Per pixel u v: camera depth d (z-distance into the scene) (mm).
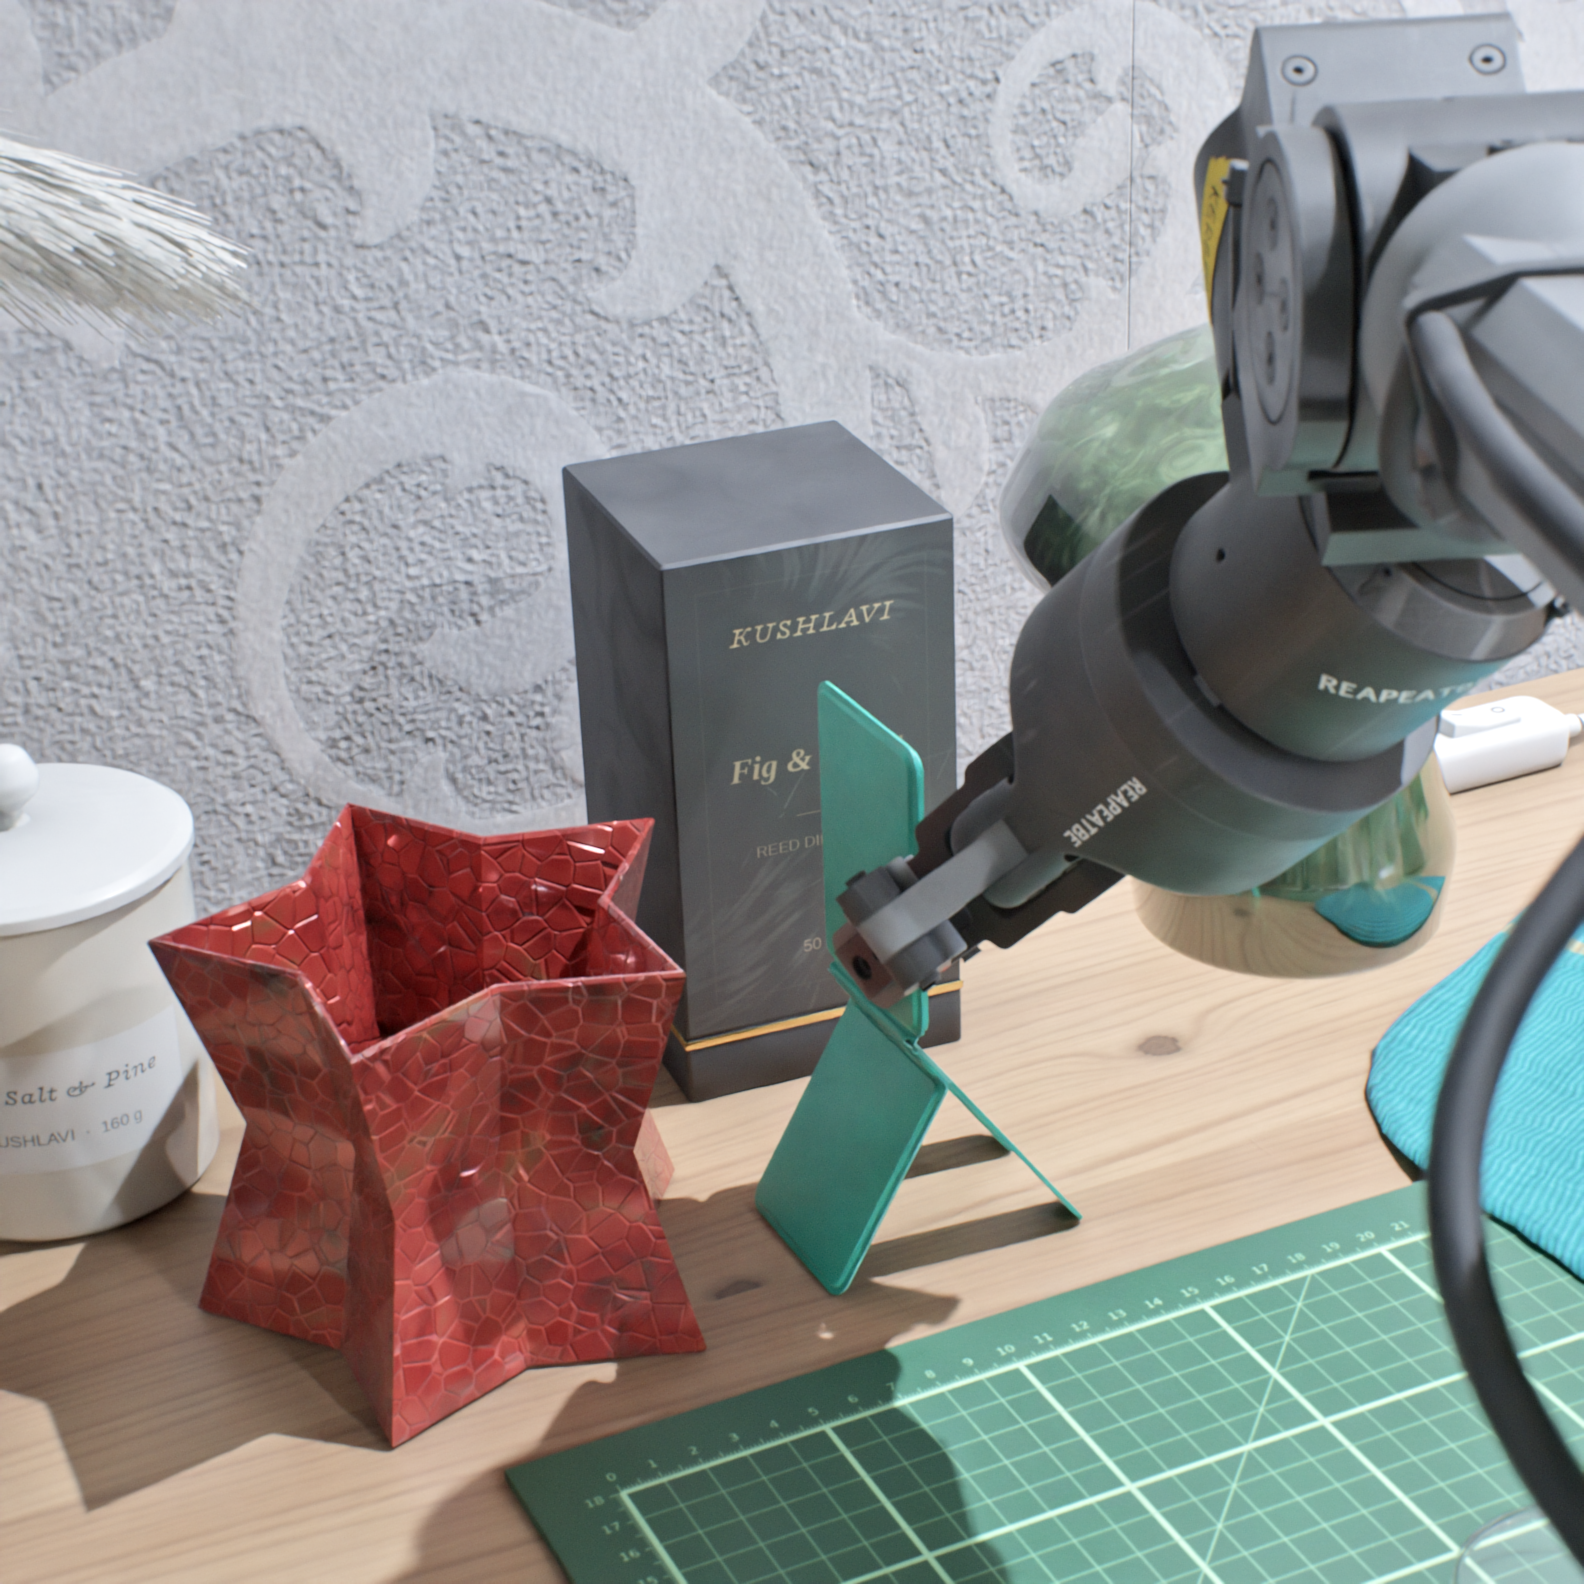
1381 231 501
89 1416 756
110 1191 817
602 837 789
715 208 918
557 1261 758
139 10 827
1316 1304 772
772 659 820
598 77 887
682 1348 767
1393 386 458
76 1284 804
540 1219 755
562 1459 730
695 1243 809
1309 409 513
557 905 792
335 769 936
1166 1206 816
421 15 859
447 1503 722
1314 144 514
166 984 810
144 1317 791
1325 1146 838
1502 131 508
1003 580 1010
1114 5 947
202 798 921
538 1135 746
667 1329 765
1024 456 881
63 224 734
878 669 833
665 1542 703
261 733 921
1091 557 642
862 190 935
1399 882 896
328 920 778
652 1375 761
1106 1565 691
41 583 876
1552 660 1122
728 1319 780
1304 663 592
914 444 977
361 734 935
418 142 872
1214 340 621
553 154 890
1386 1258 788
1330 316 505
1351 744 610
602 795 891
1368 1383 744
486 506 923
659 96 897
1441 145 506
